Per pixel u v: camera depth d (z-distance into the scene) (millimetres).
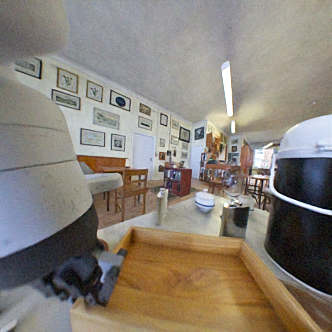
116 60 2133
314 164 153
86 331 90
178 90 3041
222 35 1564
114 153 3077
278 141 7474
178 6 1268
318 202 148
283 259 181
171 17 1391
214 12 1298
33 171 53
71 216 70
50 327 99
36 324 99
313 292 144
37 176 54
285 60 1822
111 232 268
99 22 1467
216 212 425
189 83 2722
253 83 2493
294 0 1081
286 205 187
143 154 3856
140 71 2414
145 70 2379
